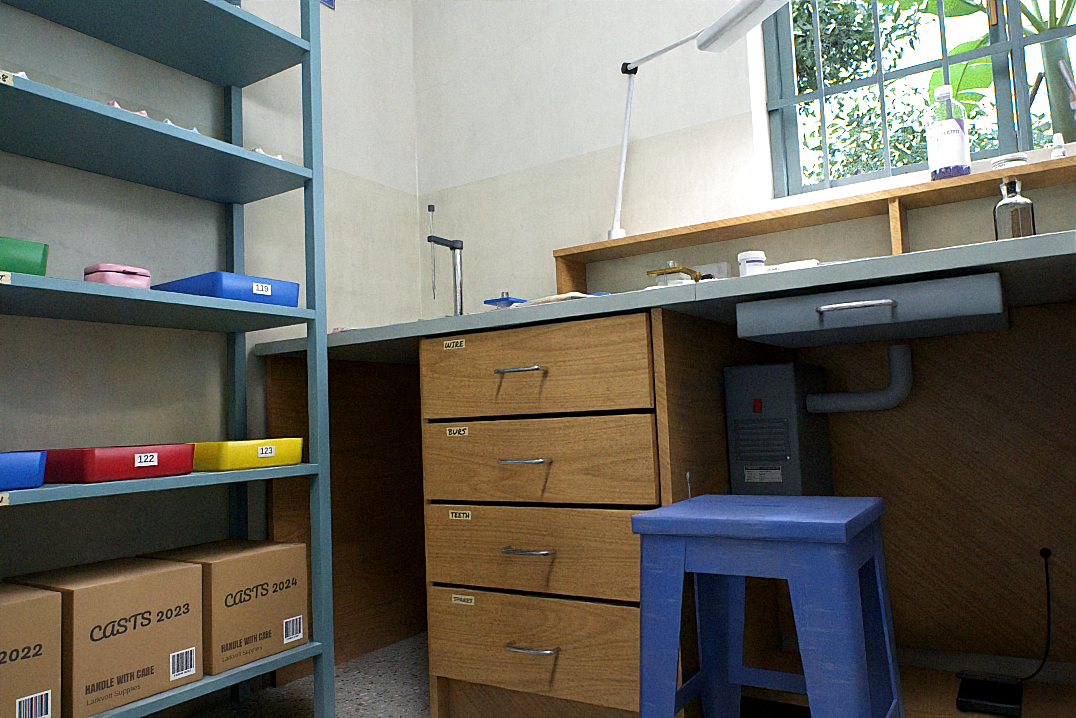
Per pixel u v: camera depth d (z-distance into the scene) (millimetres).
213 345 1755
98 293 1237
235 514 1725
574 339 1367
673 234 1777
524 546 1406
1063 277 1160
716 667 1311
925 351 1579
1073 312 1447
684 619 1278
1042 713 1230
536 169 2157
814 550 963
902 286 1085
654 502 1272
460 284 2012
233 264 1767
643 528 1083
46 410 1448
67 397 1481
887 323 1096
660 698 1055
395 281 2280
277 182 1649
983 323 1148
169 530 1632
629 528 1294
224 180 1621
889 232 1656
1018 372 1490
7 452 1249
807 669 956
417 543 2217
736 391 1503
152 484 1288
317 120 1656
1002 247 1013
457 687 1541
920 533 1570
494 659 1431
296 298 1597
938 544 1551
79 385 1501
